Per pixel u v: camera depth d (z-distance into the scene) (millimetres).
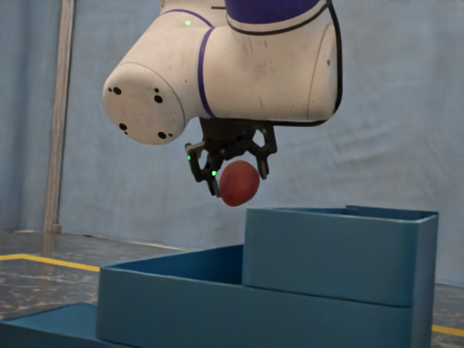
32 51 1351
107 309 292
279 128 1134
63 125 1380
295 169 1106
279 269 261
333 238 254
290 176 1111
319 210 409
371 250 248
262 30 574
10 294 621
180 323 277
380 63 1055
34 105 1363
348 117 1070
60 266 846
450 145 980
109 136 1340
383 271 245
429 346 432
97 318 295
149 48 653
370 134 1057
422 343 335
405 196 1003
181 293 278
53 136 1372
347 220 252
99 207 1345
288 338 258
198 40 648
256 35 578
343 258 252
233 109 650
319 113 619
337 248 253
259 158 933
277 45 581
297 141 1108
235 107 646
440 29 990
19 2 1297
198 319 274
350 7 1078
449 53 986
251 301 265
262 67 601
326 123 1082
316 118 633
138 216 1274
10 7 1277
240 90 628
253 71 611
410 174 999
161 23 696
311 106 612
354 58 1071
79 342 297
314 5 576
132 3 1325
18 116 1316
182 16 703
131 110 652
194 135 1224
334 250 253
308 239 257
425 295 333
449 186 977
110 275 292
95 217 1352
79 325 488
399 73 1030
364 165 1058
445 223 977
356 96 1066
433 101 988
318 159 1083
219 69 630
